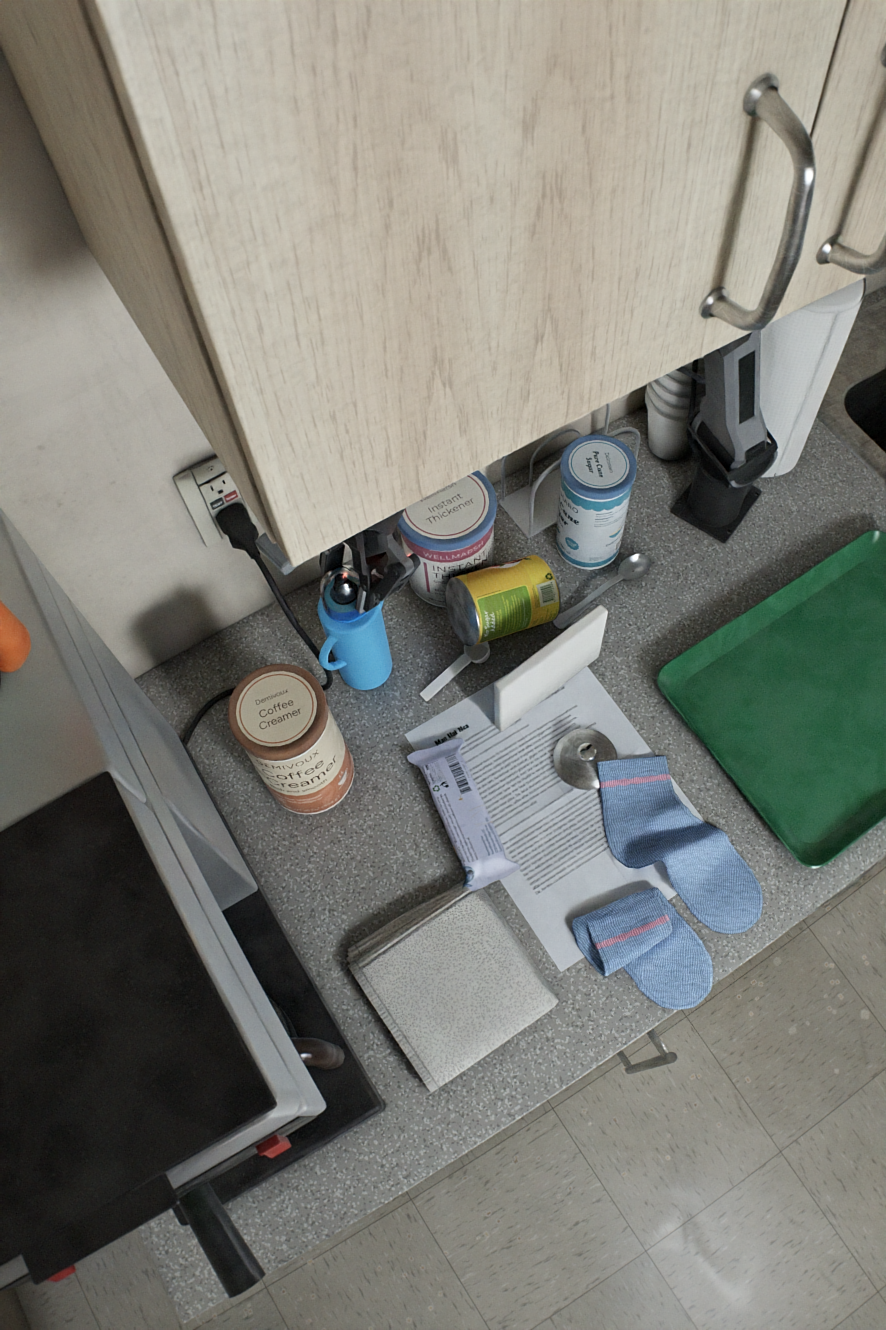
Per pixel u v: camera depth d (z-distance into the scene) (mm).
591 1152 1614
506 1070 853
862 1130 1602
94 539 842
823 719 991
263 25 254
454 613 1018
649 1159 1603
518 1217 1569
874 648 1026
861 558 1077
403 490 487
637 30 326
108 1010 442
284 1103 443
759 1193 1566
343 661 967
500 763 988
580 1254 1536
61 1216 399
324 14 261
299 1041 679
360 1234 1564
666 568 1086
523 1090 844
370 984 877
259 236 315
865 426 1323
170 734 893
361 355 391
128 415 752
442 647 1051
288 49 264
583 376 493
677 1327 1473
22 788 501
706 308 497
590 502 970
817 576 1061
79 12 241
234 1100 422
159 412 769
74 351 673
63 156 465
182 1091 424
